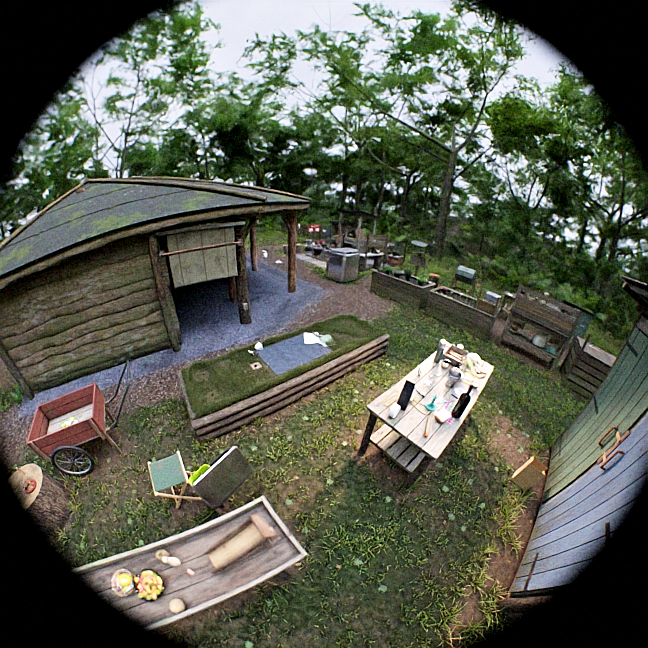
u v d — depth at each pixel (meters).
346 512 1.508
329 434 2.268
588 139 4.526
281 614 0.671
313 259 9.572
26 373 1.464
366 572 1.019
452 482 1.677
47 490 0.641
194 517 1.255
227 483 1.231
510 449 1.905
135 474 1.424
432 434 1.476
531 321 3.352
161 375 2.762
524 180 14.499
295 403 2.638
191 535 0.776
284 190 20.892
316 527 1.376
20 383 1.341
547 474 1.409
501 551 0.930
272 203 3.502
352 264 6.714
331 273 6.975
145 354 3.069
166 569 0.550
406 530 1.323
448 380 1.911
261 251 10.934
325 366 2.796
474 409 2.549
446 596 0.728
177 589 0.472
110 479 1.254
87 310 2.154
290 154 14.688
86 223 1.867
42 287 1.507
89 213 2.005
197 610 0.390
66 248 1.535
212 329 4.034
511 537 1.012
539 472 1.283
